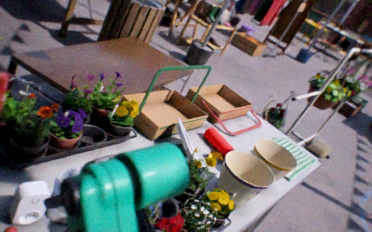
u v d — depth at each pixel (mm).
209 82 3933
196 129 1452
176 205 945
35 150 868
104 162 338
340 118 4875
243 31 7274
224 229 956
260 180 1135
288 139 1765
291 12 6790
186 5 7352
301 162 1591
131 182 334
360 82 2823
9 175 854
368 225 2682
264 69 5459
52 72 1848
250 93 4194
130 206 332
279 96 4574
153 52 2765
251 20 9248
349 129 4607
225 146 1332
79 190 306
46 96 1838
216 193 923
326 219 2509
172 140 1301
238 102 1823
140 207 344
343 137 4226
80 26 3763
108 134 1093
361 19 11296
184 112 1516
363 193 3127
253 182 1152
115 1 2926
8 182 835
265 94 4402
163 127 1228
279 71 5756
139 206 342
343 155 3718
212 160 941
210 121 1571
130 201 331
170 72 2548
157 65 2560
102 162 338
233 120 1685
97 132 1100
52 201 477
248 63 5368
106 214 315
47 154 967
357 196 3027
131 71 2278
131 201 332
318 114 4607
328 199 2770
